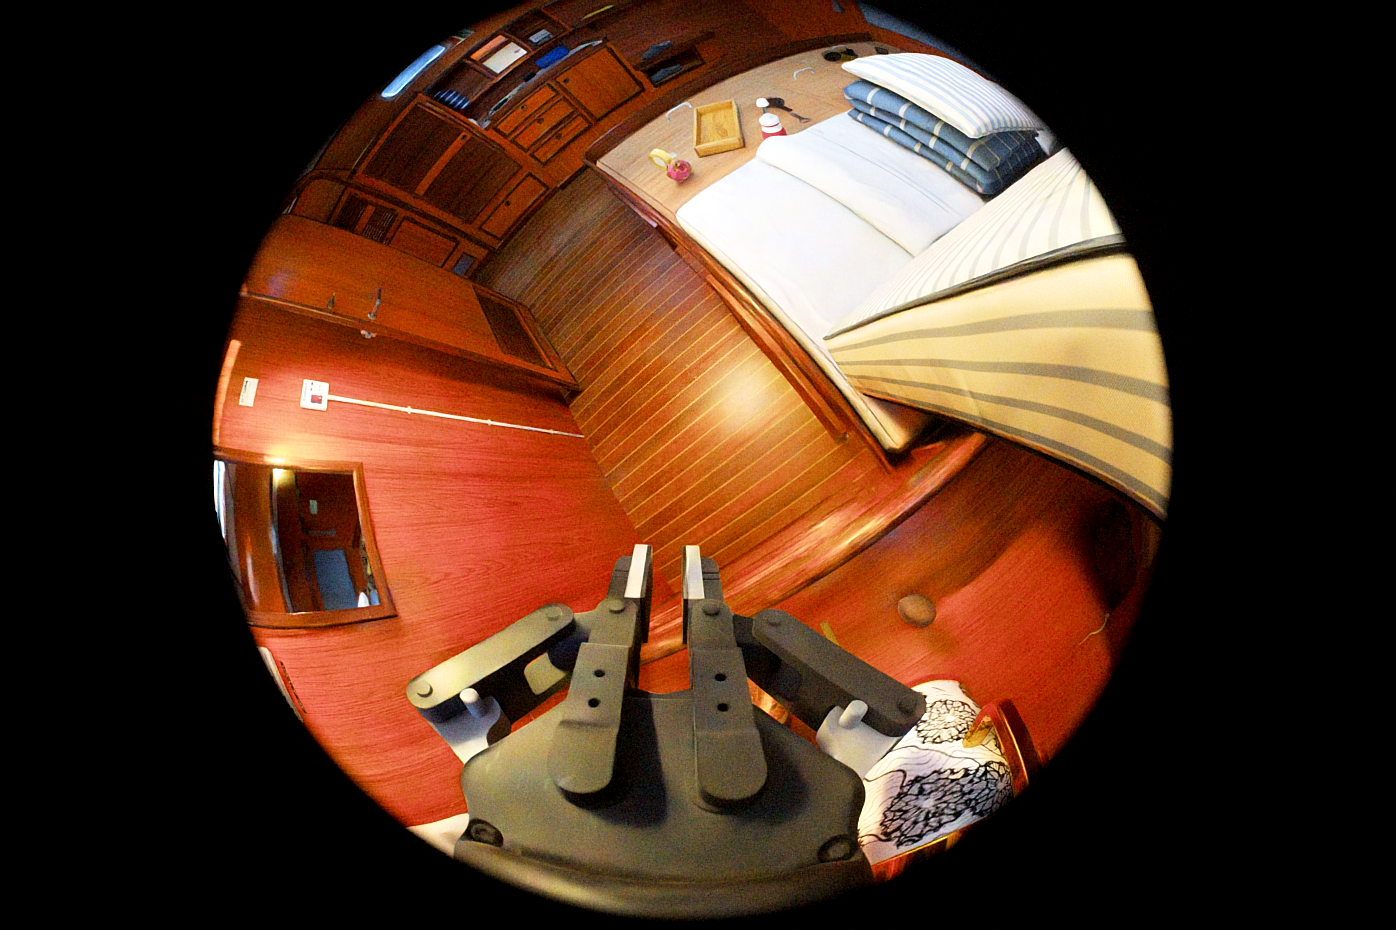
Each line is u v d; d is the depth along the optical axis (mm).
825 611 271
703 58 1143
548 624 85
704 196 671
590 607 882
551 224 1749
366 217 971
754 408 1190
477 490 812
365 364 636
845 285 541
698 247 723
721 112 807
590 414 1461
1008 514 211
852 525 268
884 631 247
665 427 1316
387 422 643
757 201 615
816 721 70
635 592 105
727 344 1244
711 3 660
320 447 422
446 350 853
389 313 684
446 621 511
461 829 110
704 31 926
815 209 566
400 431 672
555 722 54
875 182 493
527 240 1829
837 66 640
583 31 798
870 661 248
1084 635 130
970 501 229
